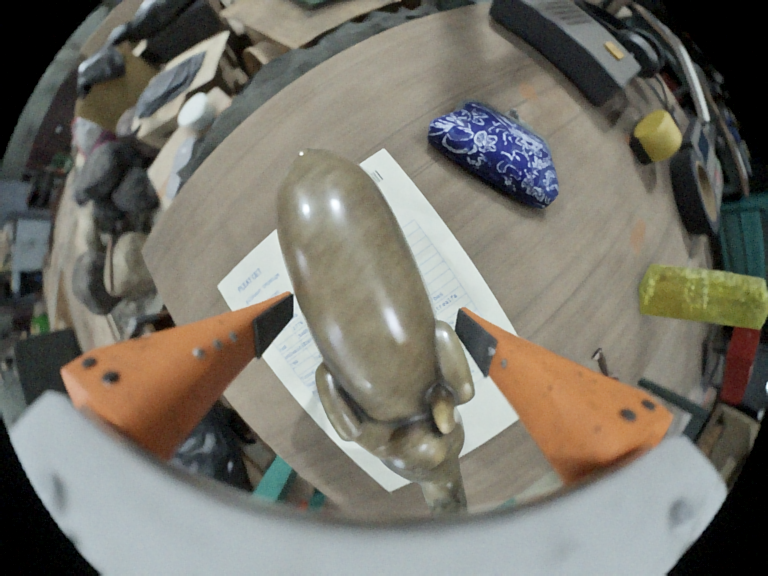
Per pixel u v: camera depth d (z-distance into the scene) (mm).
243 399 186
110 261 753
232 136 170
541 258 168
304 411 184
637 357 168
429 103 162
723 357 877
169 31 410
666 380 988
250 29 534
